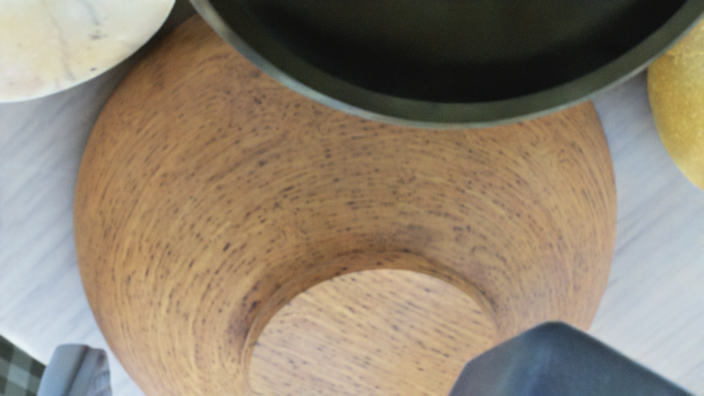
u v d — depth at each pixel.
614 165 0.267
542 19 0.141
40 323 0.273
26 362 0.773
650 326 0.292
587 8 0.140
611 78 0.132
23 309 0.270
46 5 0.210
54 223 0.259
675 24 0.129
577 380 0.093
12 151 0.249
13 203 0.256
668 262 0.282
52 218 0.259
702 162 0.241
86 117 0.247
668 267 0.283
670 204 0.274
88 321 0.274
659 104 0.242
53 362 0.240
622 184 0.269
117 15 0.216
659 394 0.094
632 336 0.293
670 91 0.237
